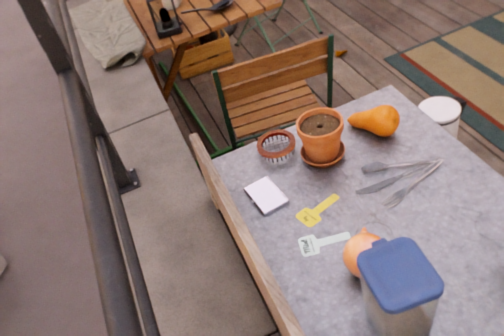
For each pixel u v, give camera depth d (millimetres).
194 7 2114
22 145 3027
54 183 2700
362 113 1104
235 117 1987
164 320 1006
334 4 3451
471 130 2324
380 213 952
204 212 1194
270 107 1975
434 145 1048
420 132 1085
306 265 904
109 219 720
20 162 2905
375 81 2740
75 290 2147
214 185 969
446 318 780
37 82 3559
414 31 3007
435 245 877
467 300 794
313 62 1671
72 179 2692
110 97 1655
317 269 893
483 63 2646
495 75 2557
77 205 2534
